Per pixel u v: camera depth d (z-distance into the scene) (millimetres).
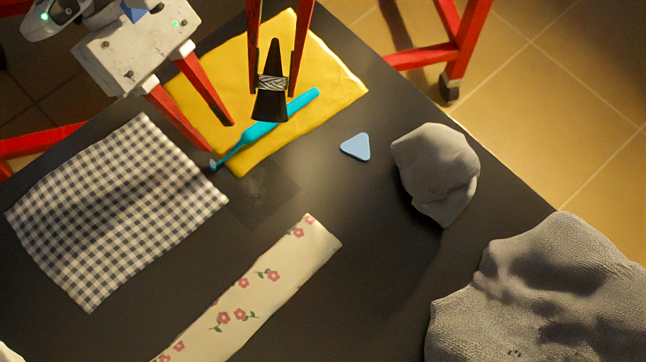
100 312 796
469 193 828
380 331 794
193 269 818
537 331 760
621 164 1699
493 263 815
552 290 782
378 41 1825
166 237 831
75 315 794
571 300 766
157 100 796
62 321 791
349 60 938
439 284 818
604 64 1813
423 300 810
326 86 920
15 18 1828
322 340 789
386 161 880
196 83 837
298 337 790
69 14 712
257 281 811
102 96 1741
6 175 1517
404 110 910
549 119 1744
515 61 1810
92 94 1743
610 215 1645
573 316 751
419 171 824
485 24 1854
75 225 836
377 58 940
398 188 865
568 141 1720
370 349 786
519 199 863
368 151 879
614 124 1742
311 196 858
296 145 886
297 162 876
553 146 1714
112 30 751
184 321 794
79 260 817
